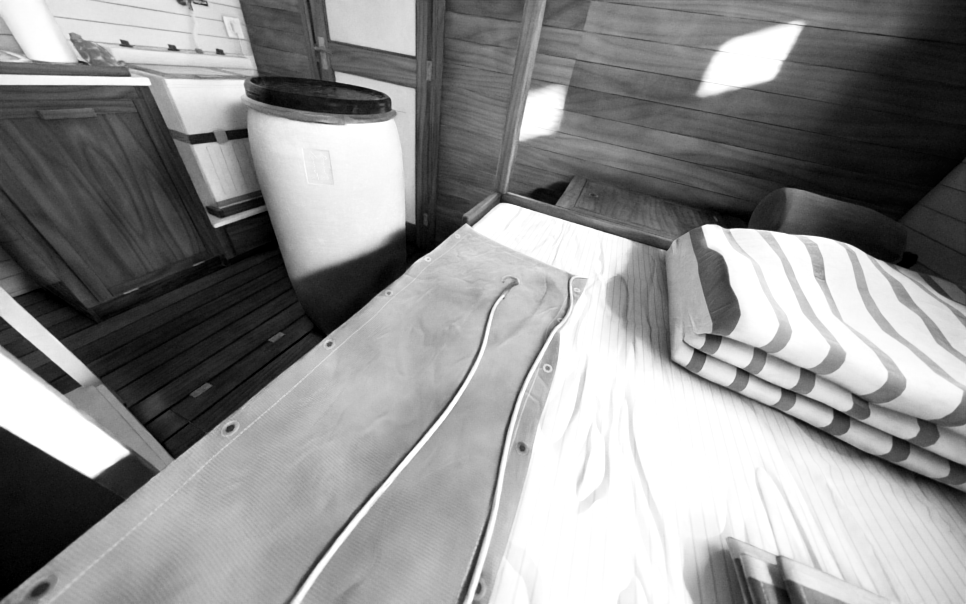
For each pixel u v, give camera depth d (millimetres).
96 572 253
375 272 1172
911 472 452
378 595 263
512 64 1305
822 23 930
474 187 1681
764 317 448
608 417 450
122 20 1311
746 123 1114
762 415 493
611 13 1102
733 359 479
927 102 930
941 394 385
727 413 485
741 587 303
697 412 479
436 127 1575
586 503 356
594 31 1146
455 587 276
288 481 324
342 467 340
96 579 250
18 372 265
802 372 458
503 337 534
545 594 289
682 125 1189
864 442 438
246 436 352
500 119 1441
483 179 1635
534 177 1522
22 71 886
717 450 431
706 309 532
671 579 311
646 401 482
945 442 398
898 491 423
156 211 1276
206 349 1235
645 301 713
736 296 493
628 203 1207
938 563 359
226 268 1645
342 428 375
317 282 1120
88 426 322
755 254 651
